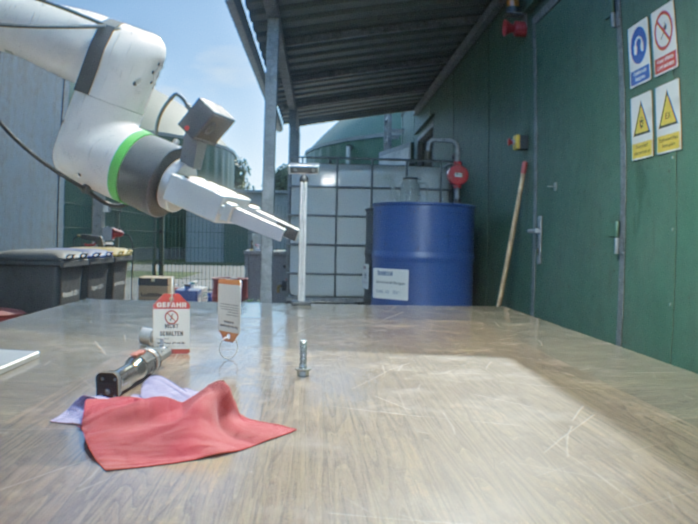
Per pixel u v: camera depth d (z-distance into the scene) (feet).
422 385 3.053
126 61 2.887
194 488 1.693
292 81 17.031
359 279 16.475
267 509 1.576
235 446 2.049
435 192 16.474
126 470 1.795
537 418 2.464
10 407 2.374
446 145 18.258
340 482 1.781
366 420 2.432
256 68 14.753
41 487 1.606
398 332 4.852
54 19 2.851
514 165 11.682
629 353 3.979
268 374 3.234
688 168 5.801
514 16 10.953
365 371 3.368
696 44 5.520
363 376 3.241
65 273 12.850
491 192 13.310
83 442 2.019
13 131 14.135
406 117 27.124
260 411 2.523
